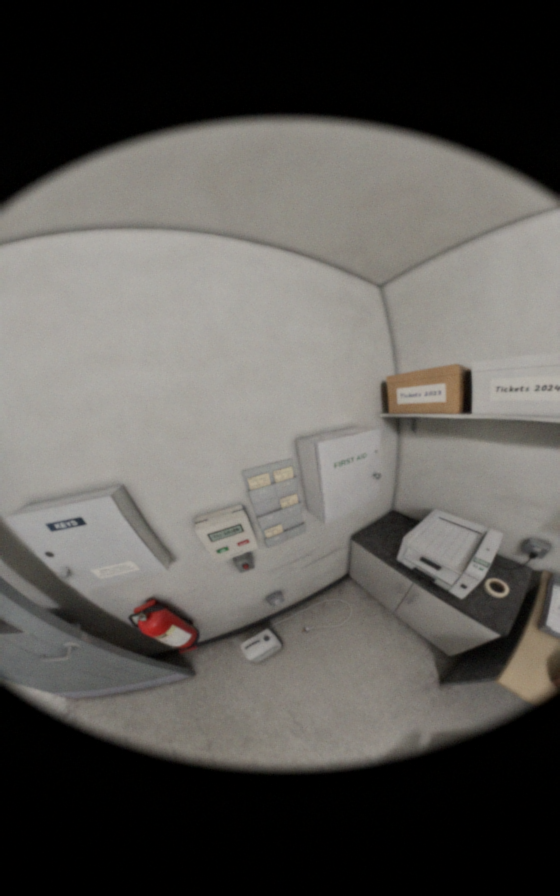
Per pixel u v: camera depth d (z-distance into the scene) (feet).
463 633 1.194
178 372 1.506
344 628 2.509
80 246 0.628
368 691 1.044
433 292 1.876
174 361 1.465
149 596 1.649
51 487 1.095
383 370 2.900
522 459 1.669
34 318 0.729
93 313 0.996
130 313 1.156
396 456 3.617
